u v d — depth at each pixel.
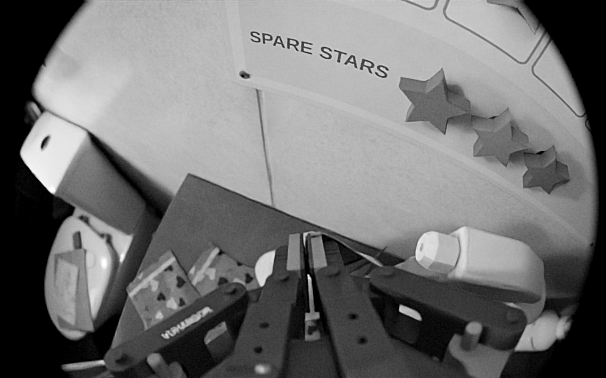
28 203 1.073
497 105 0.101
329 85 0.143
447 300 0.068
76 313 0.568
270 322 0.065
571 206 0.116
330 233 0.368
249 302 0.089
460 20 0.075
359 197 0.257
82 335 0.557
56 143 0.421
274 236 0.363
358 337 0.056
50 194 1.063
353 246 0.362
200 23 0.131
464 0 0.066
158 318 0.303
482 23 0.070
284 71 0.146
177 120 0.258
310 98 0.159
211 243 0.353
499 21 0.064
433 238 0.101
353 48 0.114
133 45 0.162
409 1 0.079
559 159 0.098
